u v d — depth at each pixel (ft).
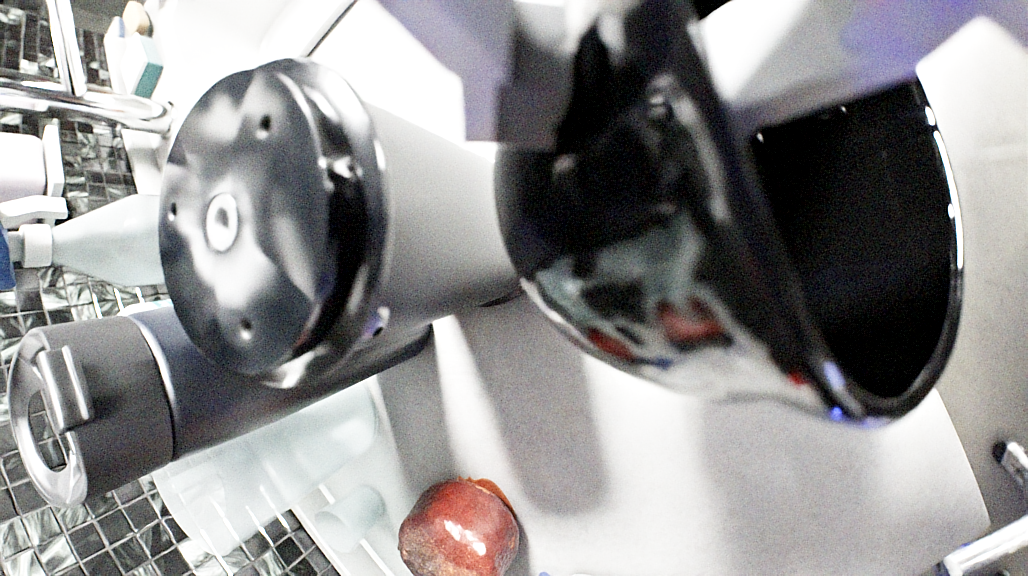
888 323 0.262
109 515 0.653
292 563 0.983
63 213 0.607
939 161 0.261
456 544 0.818
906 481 0.676
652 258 0.167
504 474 0.983
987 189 2.460
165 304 0.825
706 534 0.836
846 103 0.326
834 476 0.735
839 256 0.356
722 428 0.811
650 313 0.195
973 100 2.409
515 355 0.942
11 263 0.580
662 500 0.864
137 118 1.169
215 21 1.476
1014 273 2.414
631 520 0.891
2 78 0.647
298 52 1.031
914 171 0.284
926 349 0.214
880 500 0.699
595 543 0.925
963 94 2.440
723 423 0.809
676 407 0.839
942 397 2.745
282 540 1.011
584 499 0.923
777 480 0.778
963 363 2.658
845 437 0.724
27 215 0.528
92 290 0.930
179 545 0.758
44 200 0.567
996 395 2.530
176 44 1.263
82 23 4.585
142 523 0.712
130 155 1.272
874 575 0.702
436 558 0.836
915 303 0.254
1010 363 2.466
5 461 0.496
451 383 1.002
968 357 2.637
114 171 1.202
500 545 0.854
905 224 0.292
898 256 0.291
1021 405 2.419
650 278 0.177
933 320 0.229
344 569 1.055
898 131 0.291
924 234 0.273
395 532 1.125
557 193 0.212
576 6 0.181
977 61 2.332
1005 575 2.302
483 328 0.961
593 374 0.890
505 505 0.962
